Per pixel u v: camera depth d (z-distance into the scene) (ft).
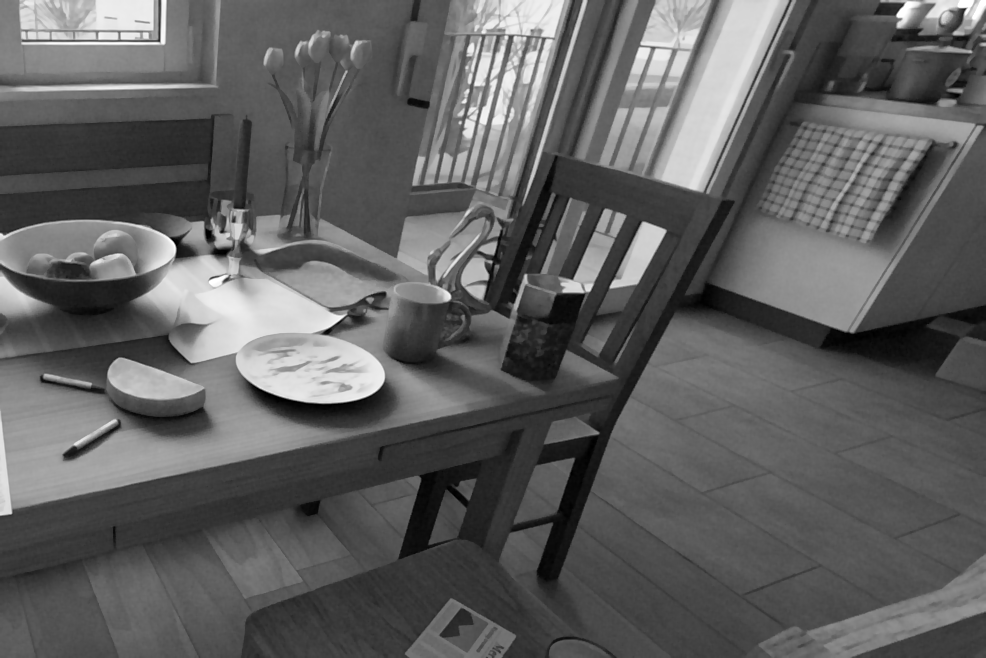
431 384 3.070
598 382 3.131
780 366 8.712
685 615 5.138
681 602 5.248
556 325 2.981
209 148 6.360
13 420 2.725
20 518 2.288
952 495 6.509
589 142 8.166
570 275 4.848
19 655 4.668
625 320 4.480
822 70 8.925
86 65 5.947
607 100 7.931
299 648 2.988
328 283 4.045
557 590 5.315
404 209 7.630
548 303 2.941
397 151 7.221
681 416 7.599
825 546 5.842
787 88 8.894
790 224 9.246
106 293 3.246
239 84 6.252
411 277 4.211
